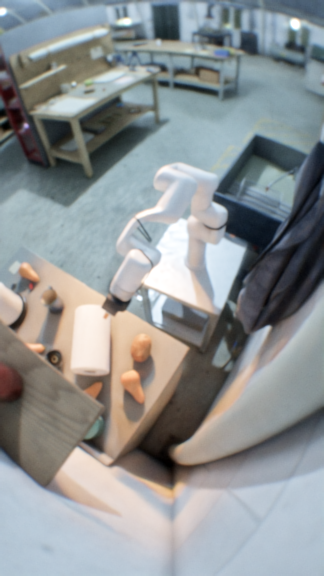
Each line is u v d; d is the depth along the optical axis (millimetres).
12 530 194
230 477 420
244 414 334
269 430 301
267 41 5689
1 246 2563
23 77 2082
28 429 417
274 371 275
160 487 848
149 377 956
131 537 348
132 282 748
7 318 1040
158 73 4187
